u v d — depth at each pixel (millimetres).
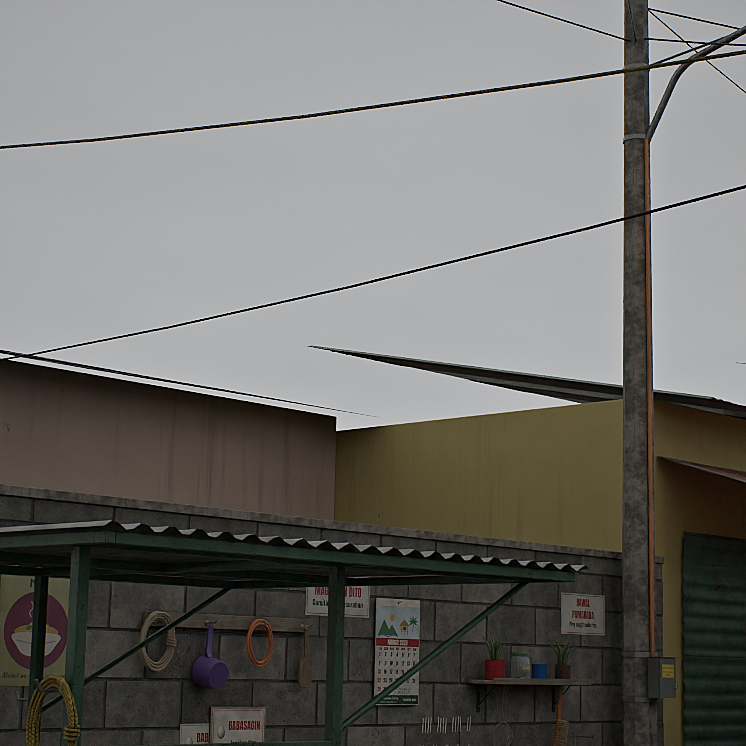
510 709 8537
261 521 7405
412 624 8045
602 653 9164
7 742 6347
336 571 4040
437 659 8170
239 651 7244
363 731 7746
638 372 9326
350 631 7753
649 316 9367
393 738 7888
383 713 7856
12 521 6473
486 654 8444
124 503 6859
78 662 3460
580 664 9004
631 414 9298
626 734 9007
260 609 7358
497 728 8447
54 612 6562
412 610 8056
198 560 4383
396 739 7902
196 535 3567
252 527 7374
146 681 6862
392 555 4005
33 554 4215
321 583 4945
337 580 4036
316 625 7598
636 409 9288
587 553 9135
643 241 9463
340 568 4047
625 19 9752
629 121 9613
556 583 8924
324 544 3822
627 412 9319
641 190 9517
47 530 3554
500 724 8475
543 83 3112
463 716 8267
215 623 7064
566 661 8742
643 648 9051
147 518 6951
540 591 8816
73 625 3470
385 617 7914
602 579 9235
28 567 4853
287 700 7420
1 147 4070
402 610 8005
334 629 4017
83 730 6613
